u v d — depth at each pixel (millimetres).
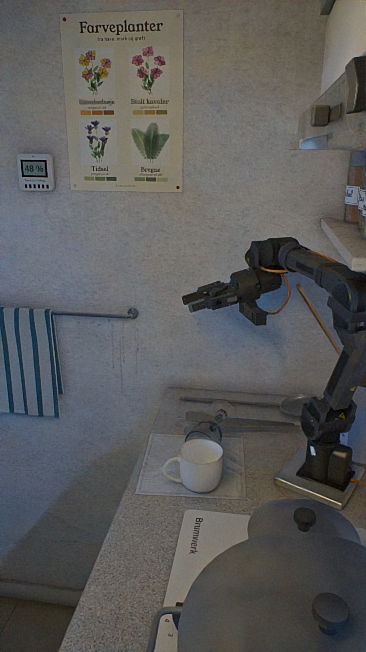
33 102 1274
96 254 1377
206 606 505
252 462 1114
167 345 1430
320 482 1016
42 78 1252
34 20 1212
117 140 1269
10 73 1260
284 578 528
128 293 1398
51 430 1585
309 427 997
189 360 1434
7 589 1822
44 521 1708
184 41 1177
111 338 1450
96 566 835
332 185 1227
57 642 1668
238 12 1141
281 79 1170
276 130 1207
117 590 789
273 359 1394
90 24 1194
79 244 1375
